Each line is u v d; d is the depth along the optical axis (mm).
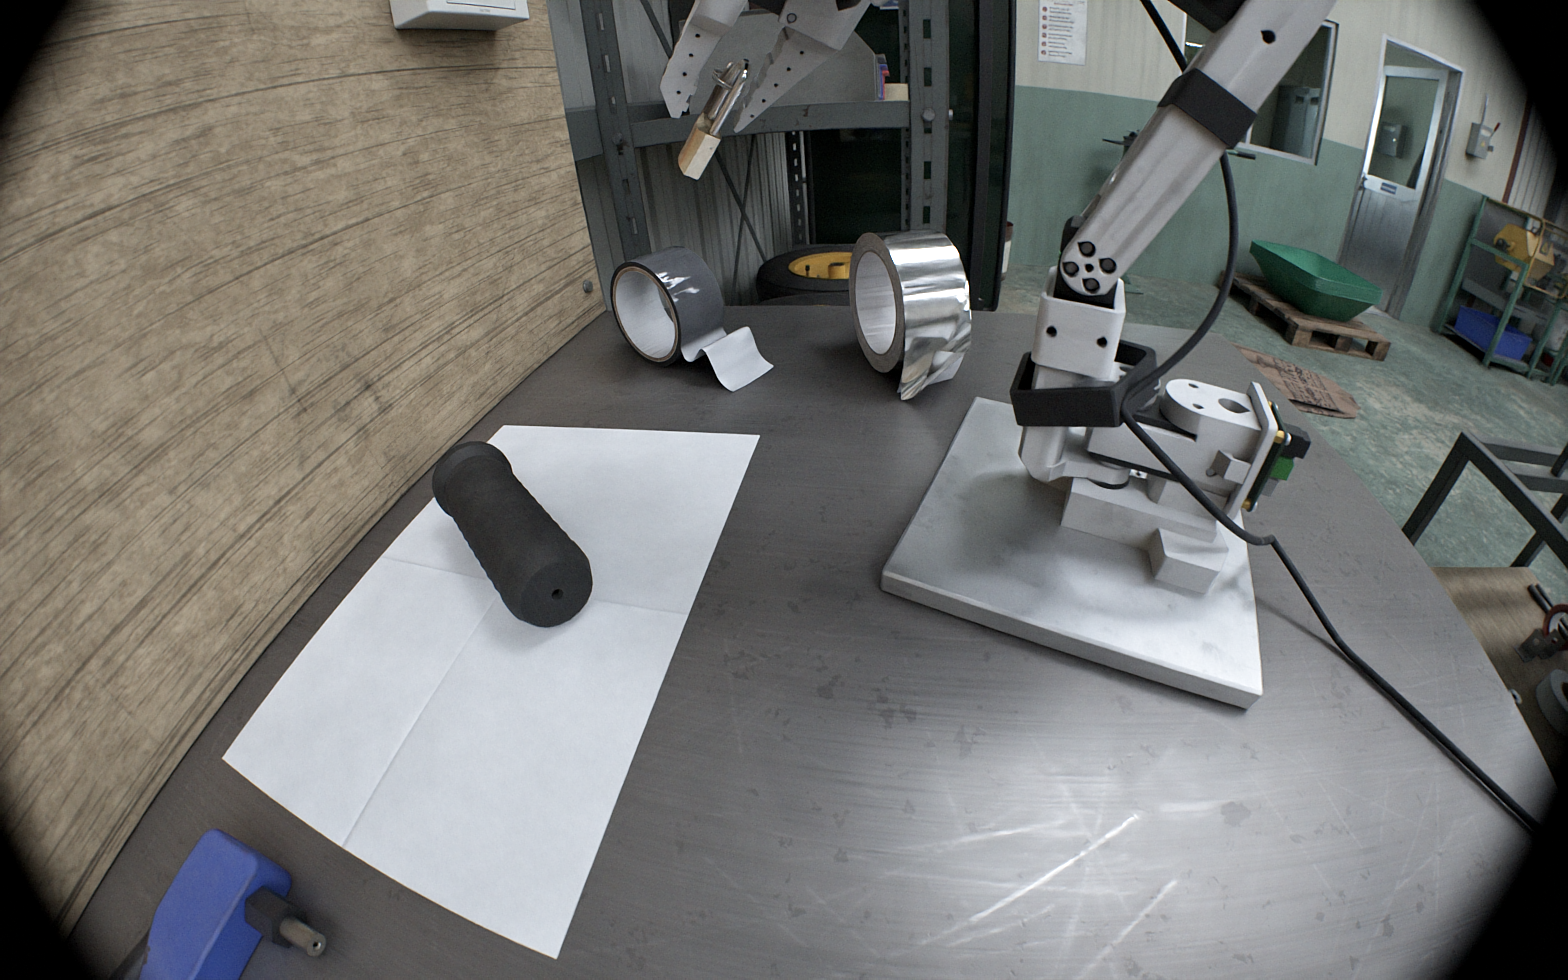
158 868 122
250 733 186
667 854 157
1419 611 173
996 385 386
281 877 130
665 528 290
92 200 117
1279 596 205
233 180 184
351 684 213
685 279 406
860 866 150
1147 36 2302
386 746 188
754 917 139
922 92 473
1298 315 2321
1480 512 1132
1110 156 2827
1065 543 236
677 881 150
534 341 474
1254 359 2134
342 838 153
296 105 207
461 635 237
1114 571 219
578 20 615
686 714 201
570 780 179
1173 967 103
